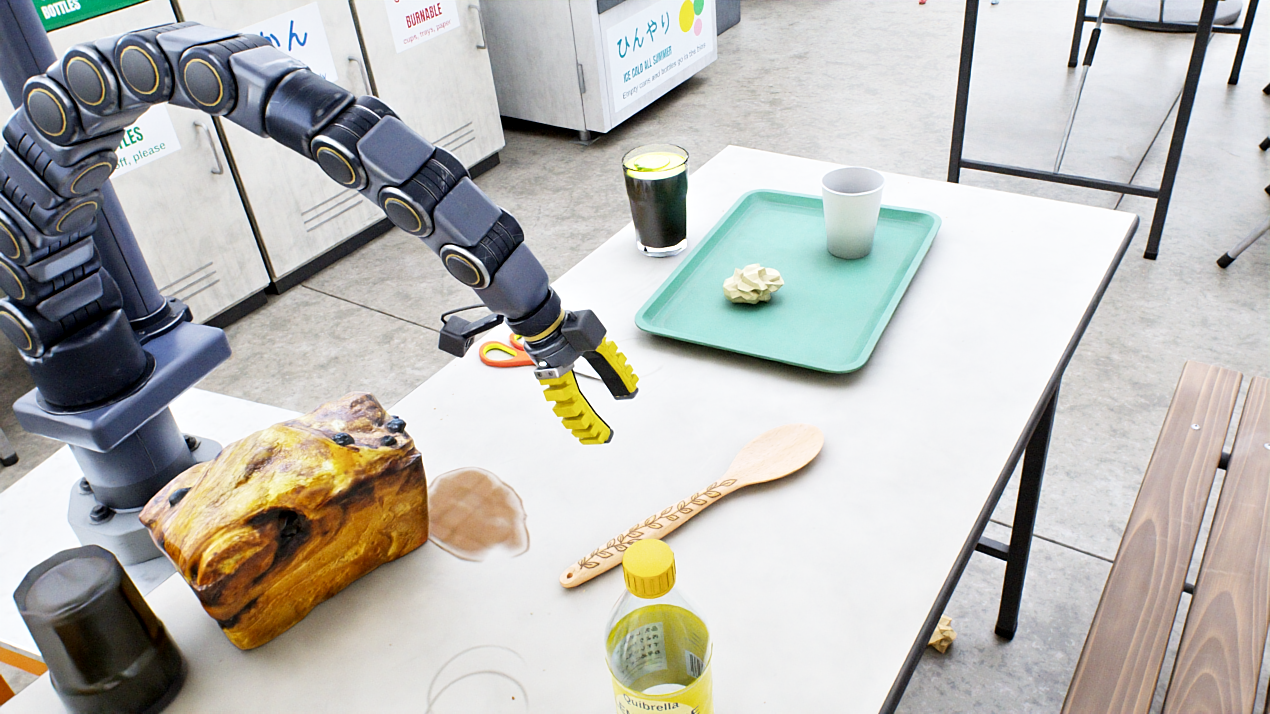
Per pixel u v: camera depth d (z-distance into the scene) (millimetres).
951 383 1021
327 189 2691
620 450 976
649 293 1215
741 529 876
